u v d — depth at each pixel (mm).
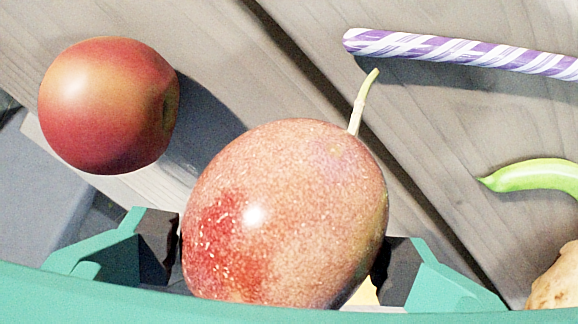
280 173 92
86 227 1493
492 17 152
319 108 190
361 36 153
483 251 266
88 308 56
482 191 224
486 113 186
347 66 174
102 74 127
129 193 678
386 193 106
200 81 183
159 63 147
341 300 98
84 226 1490
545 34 154
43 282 59
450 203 232
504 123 190
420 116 190
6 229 803
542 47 159
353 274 95
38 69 178
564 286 220
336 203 91
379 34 154
